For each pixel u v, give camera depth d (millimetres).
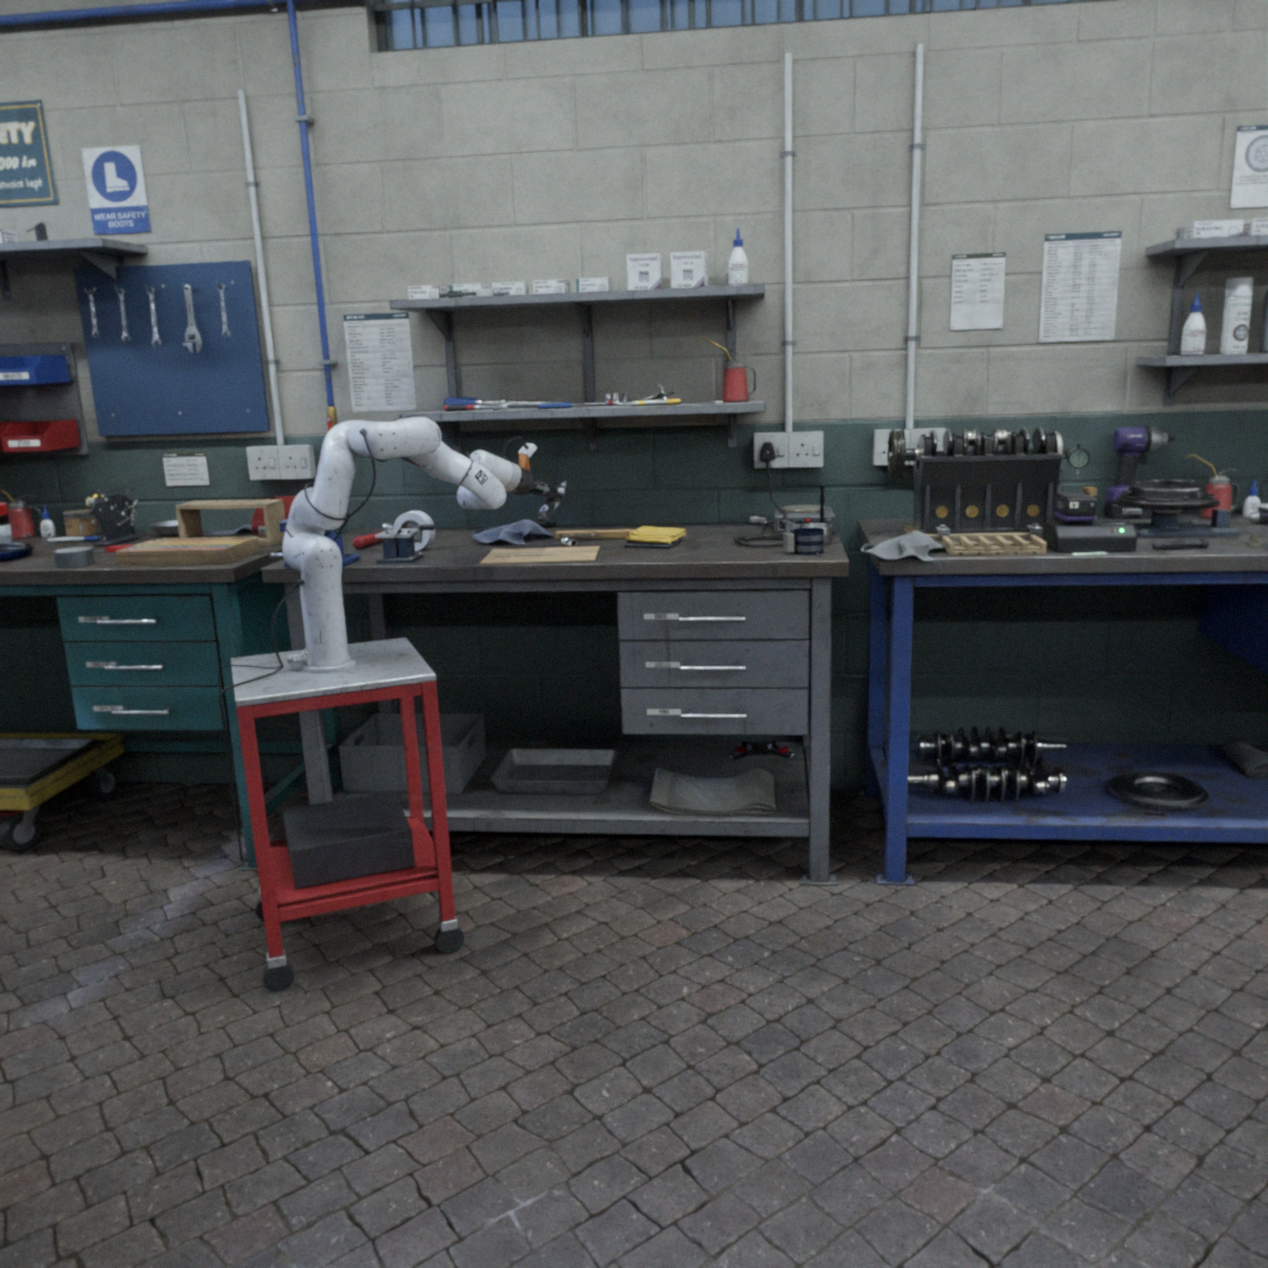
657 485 3413
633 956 2635
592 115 3168
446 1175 1940
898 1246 1751
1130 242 3090
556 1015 2406
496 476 2813
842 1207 1835
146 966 2665
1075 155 3051
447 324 3342
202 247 3391
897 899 2865
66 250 3250
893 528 3167
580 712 3631
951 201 3116
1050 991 2432
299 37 3207
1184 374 3051
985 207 3110
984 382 3230
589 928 2779
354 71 3213
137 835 3445
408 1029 2374
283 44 3217
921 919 2766
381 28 3250
